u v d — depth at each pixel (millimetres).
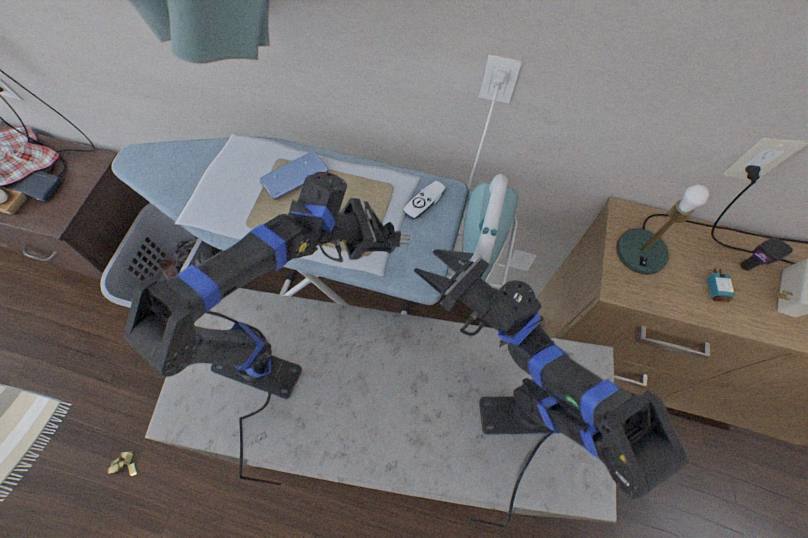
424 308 1931
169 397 988
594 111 1013
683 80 886
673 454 608
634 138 1043
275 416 973
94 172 1667
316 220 776
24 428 1698
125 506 1587
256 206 1095
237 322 887
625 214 1191
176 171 1145
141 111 1488
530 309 756
